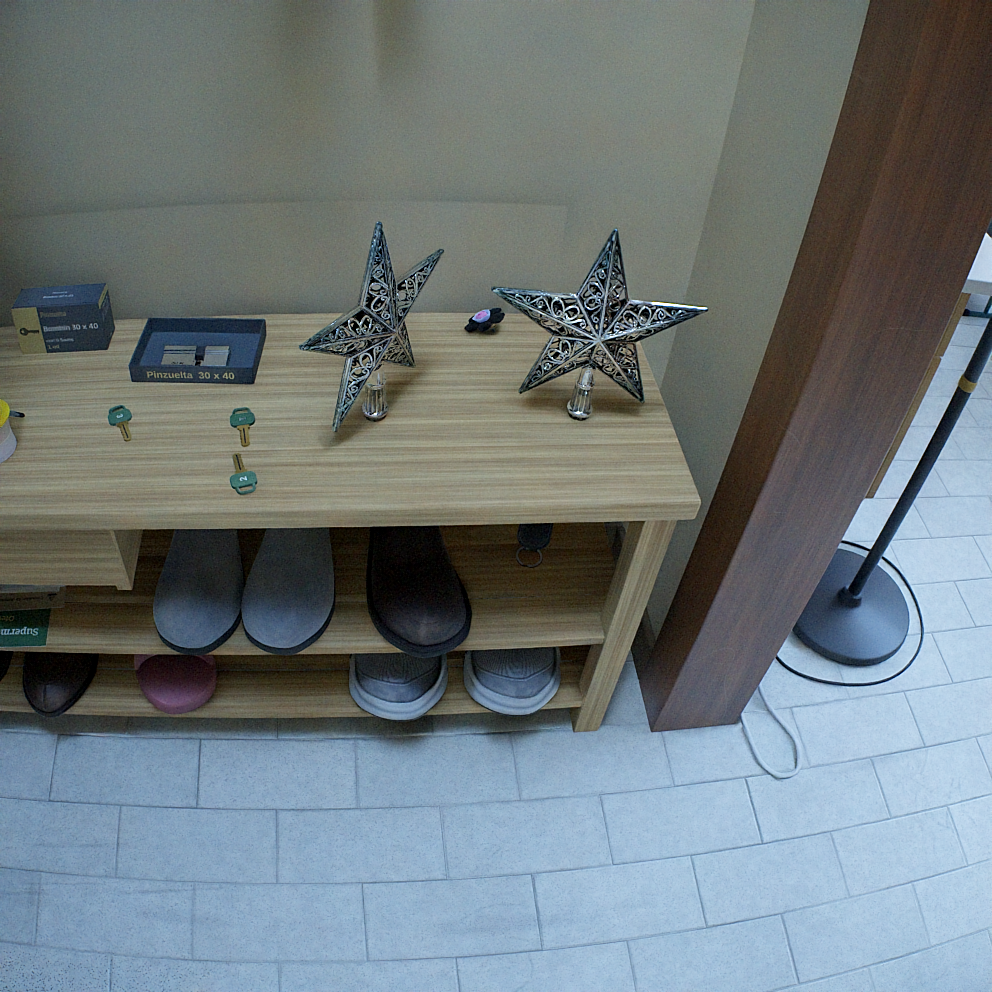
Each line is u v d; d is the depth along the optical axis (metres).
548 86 0.826
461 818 1.035
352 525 0.784
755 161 0.814
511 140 0.867
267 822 1.002
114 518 0.744
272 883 0.947
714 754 1.125
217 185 0.860
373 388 0.823
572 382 0.920
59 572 0.805
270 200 0.883
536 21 0.773
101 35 0.717
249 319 0.915
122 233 0.882
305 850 0.982
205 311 0.971
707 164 0.905
